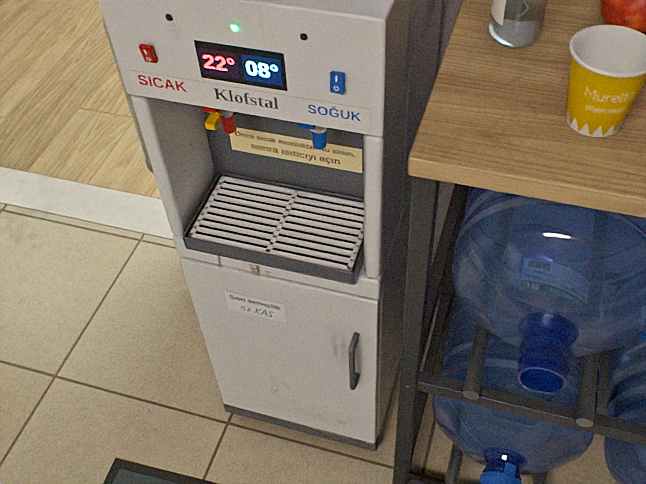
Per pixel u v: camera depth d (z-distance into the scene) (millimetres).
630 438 956
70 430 1481
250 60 771
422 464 1407
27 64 2334
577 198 661
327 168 1045
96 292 1713
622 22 772
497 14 780
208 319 1212
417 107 1010
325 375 1236
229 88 811
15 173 1996
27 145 2072
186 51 790
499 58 784
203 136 1050
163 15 763
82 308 1683
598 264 1106
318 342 1163
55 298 1705
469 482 1380
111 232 1838
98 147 2055
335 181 1060
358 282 1011
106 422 1490
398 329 1352
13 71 2312
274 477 1400
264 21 731
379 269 985
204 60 790
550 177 661
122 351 1602
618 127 693
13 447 1460
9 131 2116
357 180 1045
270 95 801
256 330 1192
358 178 1041
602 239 1139
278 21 726
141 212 1881
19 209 1903
